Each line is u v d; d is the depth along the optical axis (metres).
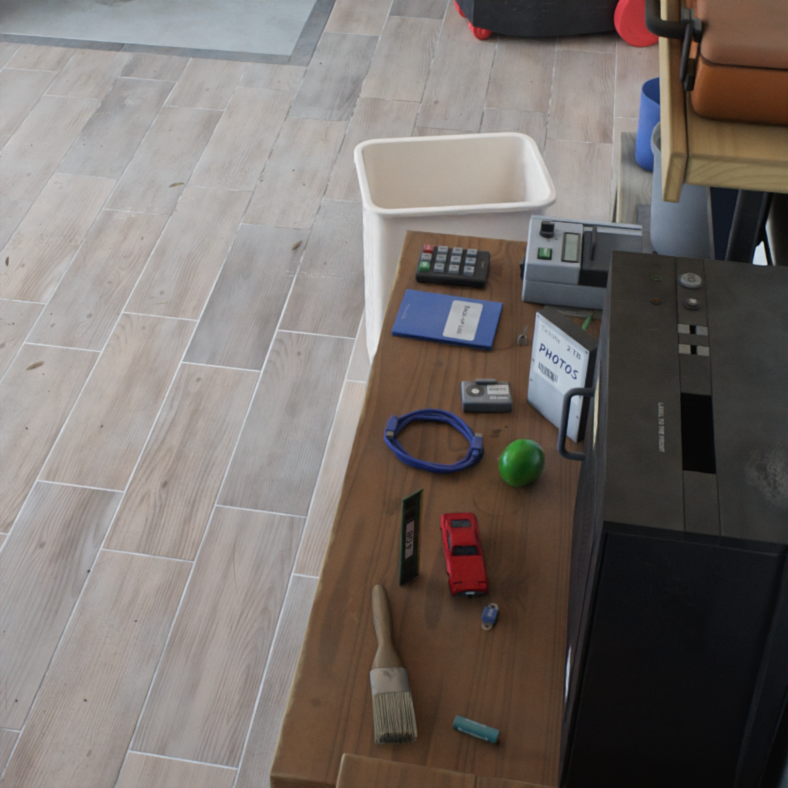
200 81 4.216
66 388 3.039
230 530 2.683
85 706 2.353
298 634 2.473
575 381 1.697
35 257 3.454
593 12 4.321
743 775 1.241
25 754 2.277
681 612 1.131
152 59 4.342
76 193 3.699
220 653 2.441
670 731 1.224
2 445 2.890
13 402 3.002
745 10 0.900
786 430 1.169
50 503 2.749
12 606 2.534
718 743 1.221
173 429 2.924
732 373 1.231
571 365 1.693
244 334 3.188
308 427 2.924
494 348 1.904
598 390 1.339
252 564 2.611
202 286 3.345
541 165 2.781
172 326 3.216
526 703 1.425
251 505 2.738
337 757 1.376
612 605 1.142
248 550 2.640
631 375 1.230
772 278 1.348
